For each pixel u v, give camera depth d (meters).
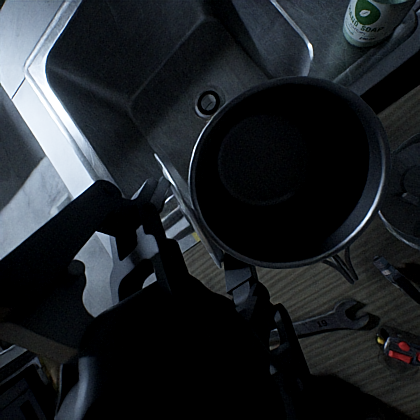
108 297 1.604
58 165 0.452
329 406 0.320
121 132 0.549
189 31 0.563
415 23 0.249
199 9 0.524
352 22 0.242
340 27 0.273
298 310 0.347
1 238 1.931
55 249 0.059
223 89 0.555
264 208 0.210
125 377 0.052
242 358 0.075
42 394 1.947
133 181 0.460
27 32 0.442
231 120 0.185
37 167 1.702
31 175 1.732
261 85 0.098
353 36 0.255
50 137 0.451
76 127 0.424
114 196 0.090
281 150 0.194
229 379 0.073
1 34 0.465
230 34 0.533
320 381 0.347
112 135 0.506
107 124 0.519
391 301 0.305
